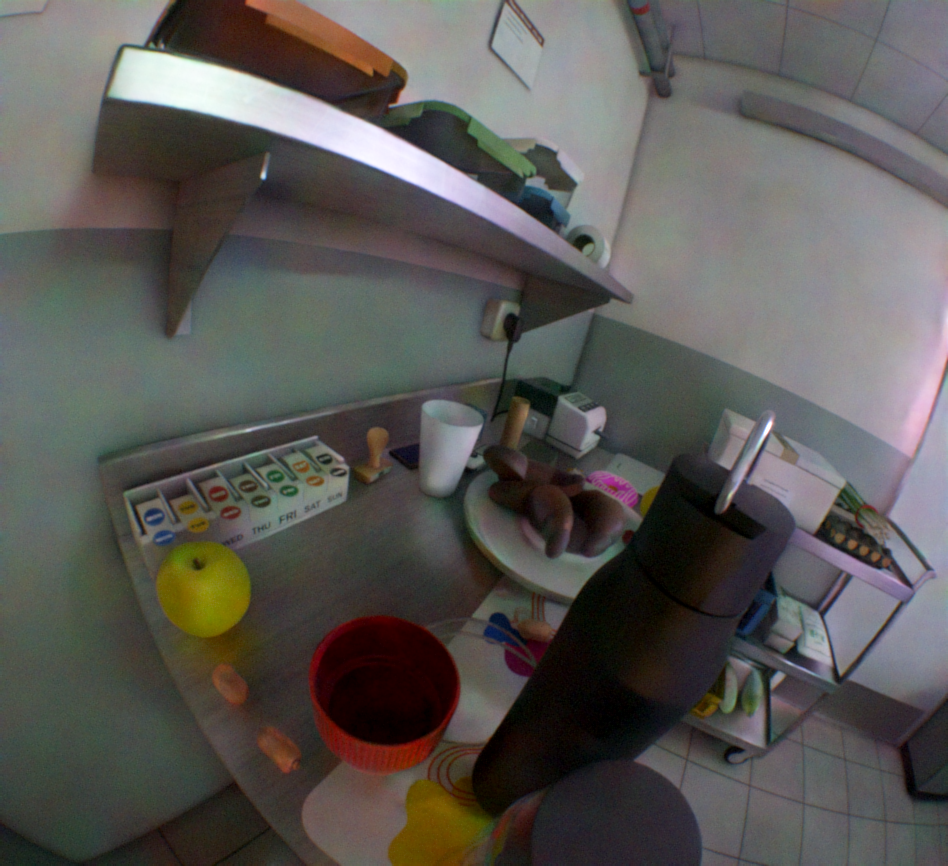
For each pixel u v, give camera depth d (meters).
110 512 0.264
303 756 0.186
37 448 0.195
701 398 1.221
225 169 0.173
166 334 0.289
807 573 1.052
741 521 0.092
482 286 0.717
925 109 0.356
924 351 0.700
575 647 0.126
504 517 0.509
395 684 0.230
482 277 0.705
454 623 0.342
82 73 0.105
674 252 1.175
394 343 0.581
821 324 0.930
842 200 0.781
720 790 0.746
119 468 0.265
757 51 0.703
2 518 0.163
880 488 0.862
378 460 0.534
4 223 0.110
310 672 0.163
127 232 0.217
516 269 0.797
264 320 0.381
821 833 0.460
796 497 0.742
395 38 0.325
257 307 0.367
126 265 0.229
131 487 0.281
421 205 0.261
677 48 0.905
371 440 0.511
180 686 0.190
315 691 0.154
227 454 0.376
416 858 0.140
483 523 0.483
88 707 0.253
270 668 0.239
